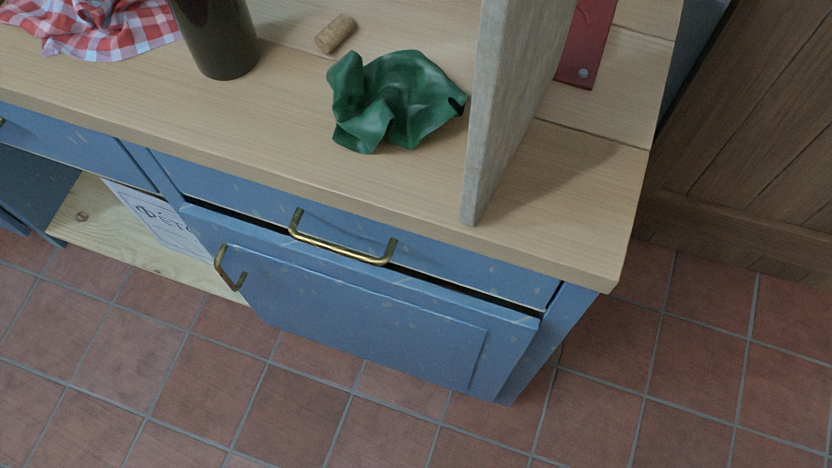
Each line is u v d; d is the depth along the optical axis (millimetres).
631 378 1454
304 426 1416
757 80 1003
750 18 881
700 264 1563
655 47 729
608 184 658
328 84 710
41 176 1431
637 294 1533
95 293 1542
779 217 1313
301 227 841
